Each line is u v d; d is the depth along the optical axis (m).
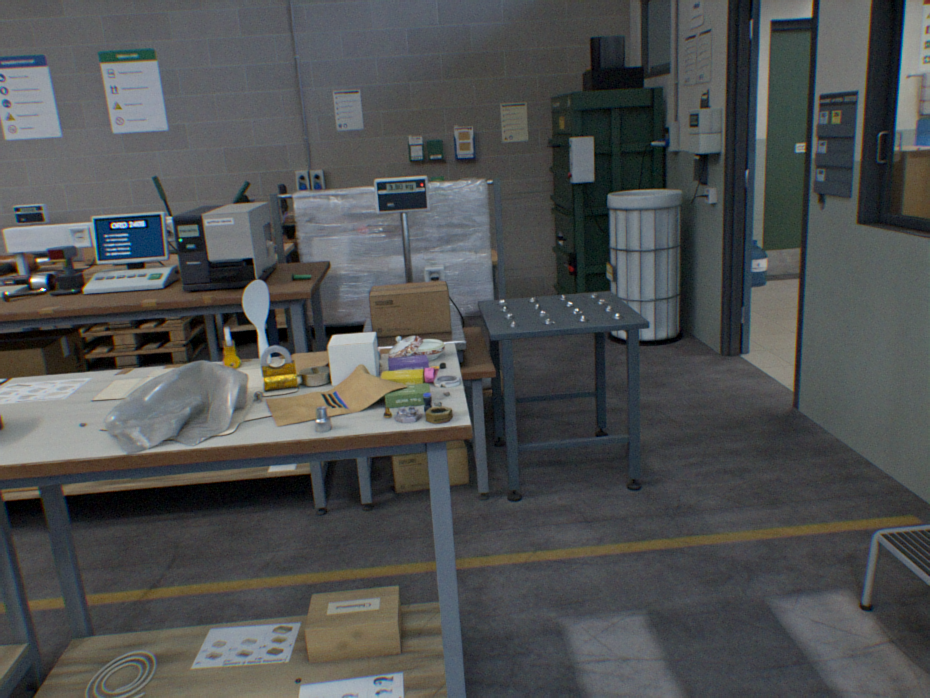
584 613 2.349
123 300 2.810
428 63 6.104
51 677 1.929
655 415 3.883
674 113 5.226
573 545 2.733
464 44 6.089
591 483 3.194
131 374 1.943
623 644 2.199
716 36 4.473
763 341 5.018
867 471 3.148
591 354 4.974
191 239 2.819
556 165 6.077
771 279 6.864
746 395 4.080
